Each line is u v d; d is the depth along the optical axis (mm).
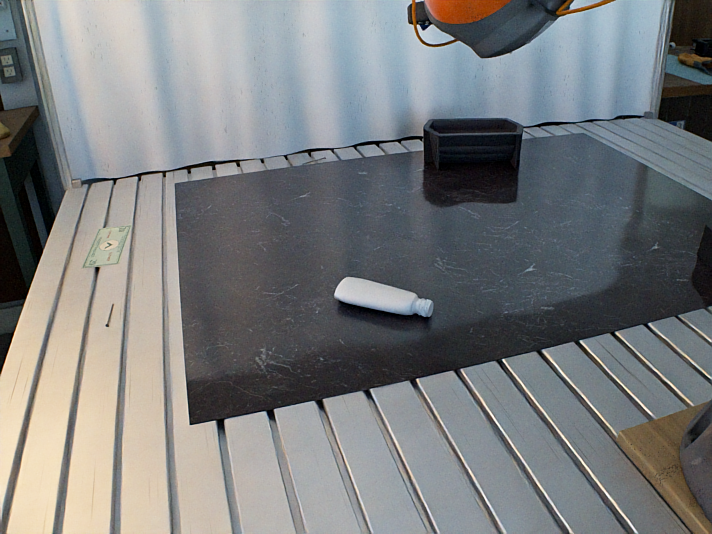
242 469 604
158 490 580
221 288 913
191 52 1294
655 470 553
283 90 1374
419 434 639
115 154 1333
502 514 543
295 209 1157
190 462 613
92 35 1207
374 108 1468
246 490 580
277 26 1305
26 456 618
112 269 979
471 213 1115
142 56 1250
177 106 1337
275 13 1291
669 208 1114
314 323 826
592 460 592
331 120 1435
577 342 775
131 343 798
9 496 578
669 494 532
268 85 1355
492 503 555
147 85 1282
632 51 1593
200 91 1341
